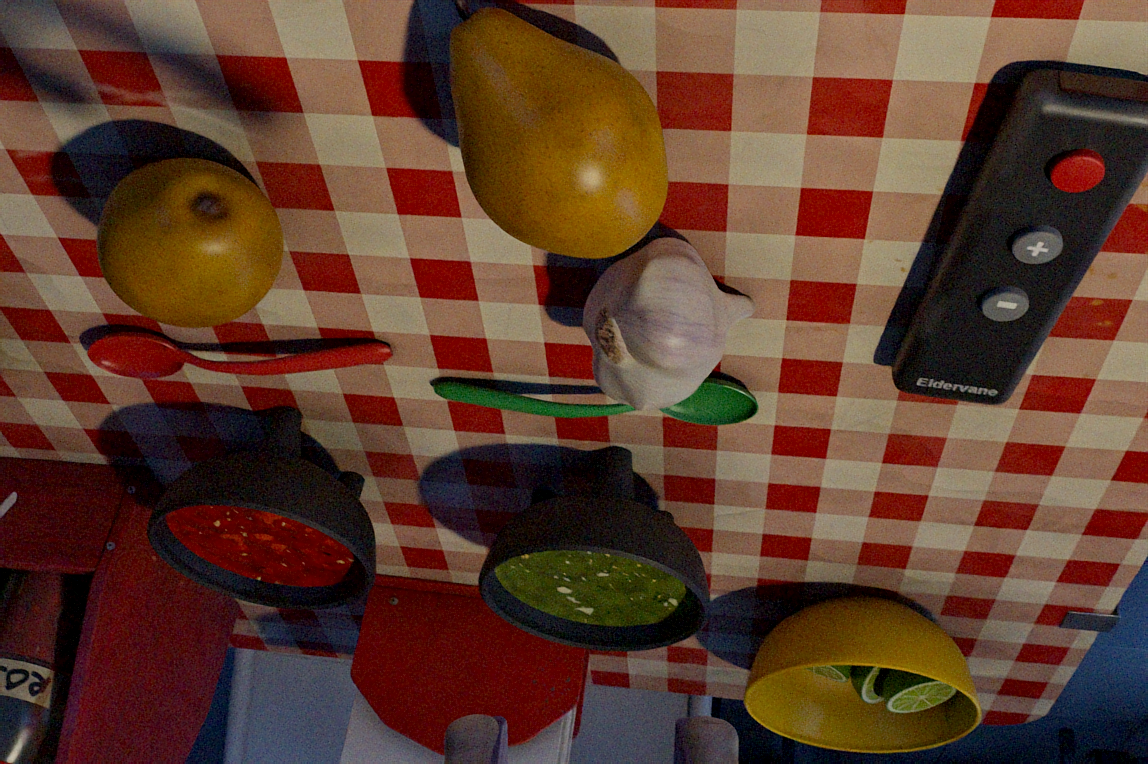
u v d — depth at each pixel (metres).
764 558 0.674
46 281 0.556
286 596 0.657
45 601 0.661
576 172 0.375
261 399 0.612
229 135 0.466
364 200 0.485
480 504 0.668
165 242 0.435
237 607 0.816
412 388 0.586
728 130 0.431
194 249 0.436
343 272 0.523
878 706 0.743
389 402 0.599
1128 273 0.461
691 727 0.276
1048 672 0.741
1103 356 0.501
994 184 0.412
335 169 0.473
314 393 0.601
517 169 0.379
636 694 1.077
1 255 0.545
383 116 0.447
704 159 0.443
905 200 0.446
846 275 0.482
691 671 0.810
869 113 0.416
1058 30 0.380
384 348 0.555
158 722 0.715
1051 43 0.384
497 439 0.613
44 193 0.507
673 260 0.448
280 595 0.657
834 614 0.667
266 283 0.466
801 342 0.520
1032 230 0.422
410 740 0.717
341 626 0.827
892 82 0.405
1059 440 0.551
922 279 0.479
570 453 0.614
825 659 0.647
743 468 0.604
